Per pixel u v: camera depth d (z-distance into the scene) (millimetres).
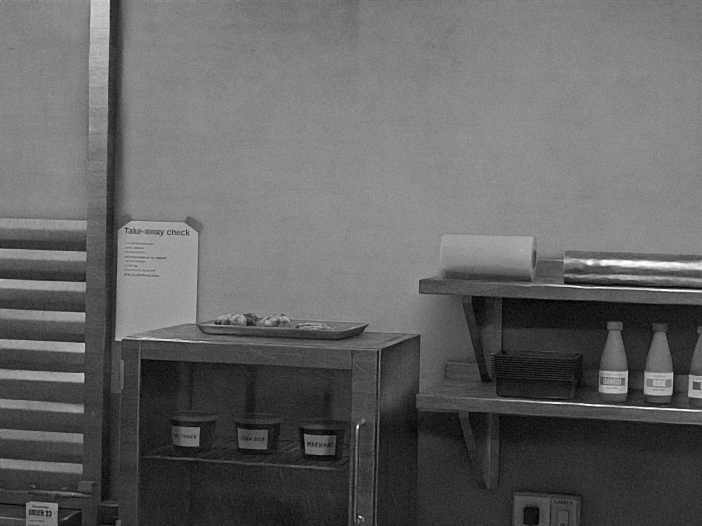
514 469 4080
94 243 4274
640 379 3981
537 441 4064
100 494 4296
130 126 4294
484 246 3772
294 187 4192
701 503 3973
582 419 4036
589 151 4008
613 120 3992
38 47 4349
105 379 4298
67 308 4328
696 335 3962
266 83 4200
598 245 4011
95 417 4291
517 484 4080
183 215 4267
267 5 4192
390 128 4126
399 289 4136
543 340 4052
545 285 3715
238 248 4235
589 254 3727
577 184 4018
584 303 4025
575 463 4043
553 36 4019
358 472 3513
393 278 4138
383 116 4130
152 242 4284
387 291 4143
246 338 3707
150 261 4287
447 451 4120
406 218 4125
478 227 4081
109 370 4321
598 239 4011
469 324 3869
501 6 4048
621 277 3701
